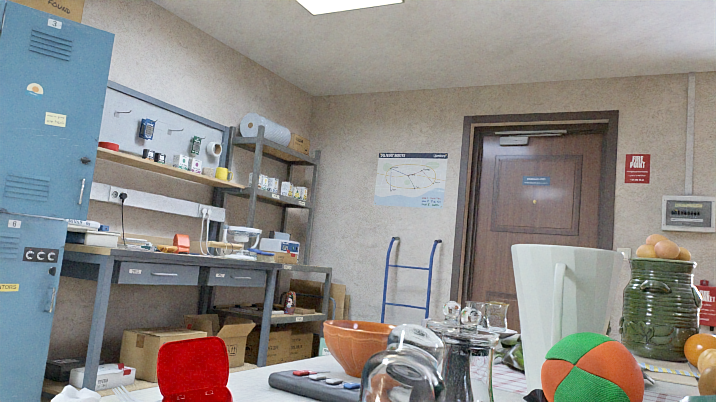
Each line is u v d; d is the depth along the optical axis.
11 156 2.231
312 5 3.269
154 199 3.371
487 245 4.374
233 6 3.415
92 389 2.475
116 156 3.004
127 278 2.640
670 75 3.785
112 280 2.609
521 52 3.677
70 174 2.362
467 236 4.379
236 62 4.155
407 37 3.617
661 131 3.760
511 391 0.753
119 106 3.222
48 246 2.424
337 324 0.819
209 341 0.523
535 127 4.263
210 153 3.828
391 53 3.911
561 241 4.130
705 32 3.156
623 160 3.840
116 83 3.178
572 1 2.958
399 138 4.638
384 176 4.649
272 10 3.417
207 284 3.125
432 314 4.292
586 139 4.155
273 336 3.854
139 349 2.946
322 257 4.806
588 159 4.128
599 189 4.064
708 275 3.520
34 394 2.391
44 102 2.309
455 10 3.186
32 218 2.357
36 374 2.396
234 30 3.778
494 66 3.963
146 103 3.391
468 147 4.343
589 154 4.130
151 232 3.505
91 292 3.143
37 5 2.438
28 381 2.366
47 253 2.420
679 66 3.653
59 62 2.348
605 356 0.559
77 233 2.845
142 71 3.403
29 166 2.269
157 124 3.471
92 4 3.089
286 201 4.233
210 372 0.516
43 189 2.294
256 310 3.864
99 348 2.500
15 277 2.303
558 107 4.090
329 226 4.819
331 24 3.534
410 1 3.132
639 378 0.560
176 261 2.894
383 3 3.159
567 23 3.210
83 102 2.401
